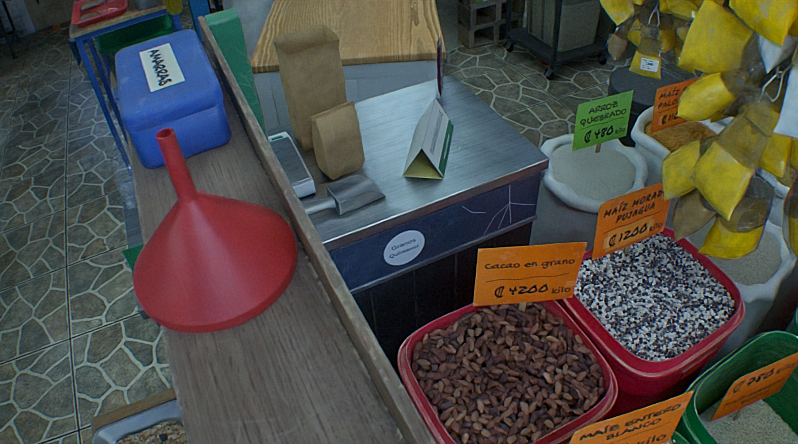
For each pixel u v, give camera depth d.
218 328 0.355
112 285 2.320
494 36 3.695
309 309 0.366
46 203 2.776
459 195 1.191
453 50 3.680
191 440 0.299
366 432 0.300
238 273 0.358
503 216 1.303
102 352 2.059
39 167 3.033
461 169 1.240
